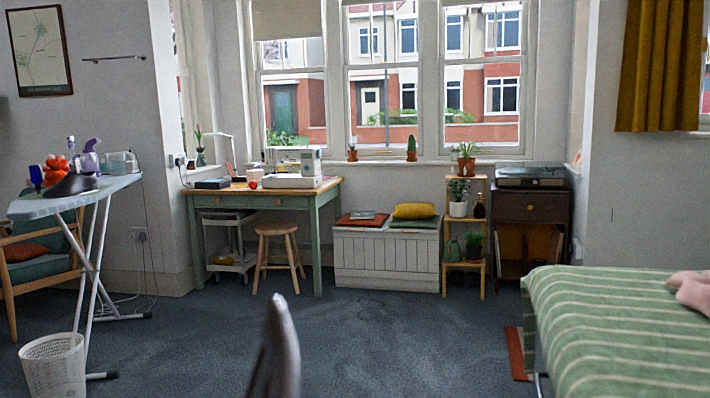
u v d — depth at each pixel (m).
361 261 3.425
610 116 2.551
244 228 4.125
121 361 2.570
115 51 3.203
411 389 2.228
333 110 3.840
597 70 2.525
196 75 3.787
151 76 3.172
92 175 2.445
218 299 3.364
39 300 3.459
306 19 3.735
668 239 2.596
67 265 3.245
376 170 3.743
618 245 2.663
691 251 2.579
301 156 3.240
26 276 2.948
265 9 3.801
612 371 1.197
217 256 3.608
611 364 1.228
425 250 3.294
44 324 3.058
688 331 1.392
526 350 2.152
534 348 2.116
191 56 3.718
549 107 3.354
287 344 0.691
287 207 3.263
